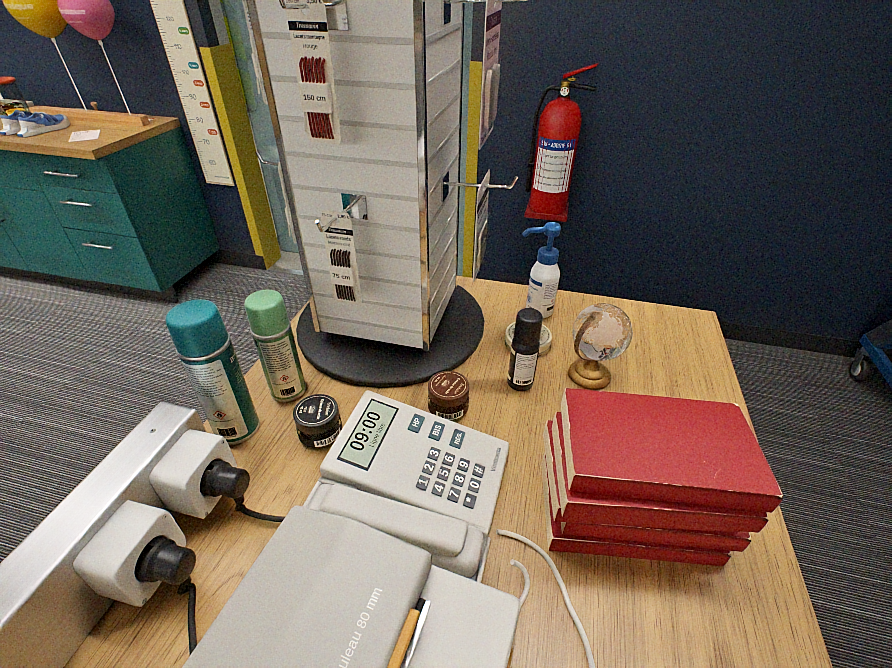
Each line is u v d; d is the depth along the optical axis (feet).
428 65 1.606
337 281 1.919
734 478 1.373
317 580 1.081
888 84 5.098
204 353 1.677
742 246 6.499
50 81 7.625
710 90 5.522
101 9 6.094
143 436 1.619
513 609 1.122
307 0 1.350
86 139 6.510
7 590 1.224
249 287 8.424
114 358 6.914
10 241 7.835
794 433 5.909
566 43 5.594
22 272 8.574
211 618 1.460
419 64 1.537
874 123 5.330
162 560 1.388
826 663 1.378
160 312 7.814
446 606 1.128
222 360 1.737
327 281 2.195
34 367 6.751
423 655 1.048
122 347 7.109
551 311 2.684
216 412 1.850
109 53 7.087
